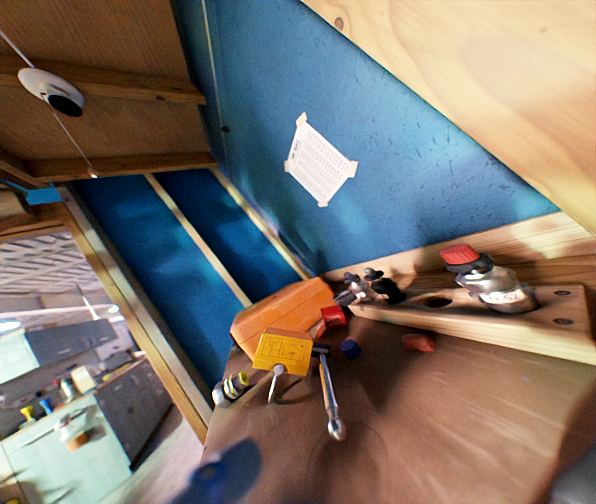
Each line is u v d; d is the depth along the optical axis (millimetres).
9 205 637
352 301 433
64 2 461
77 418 1293
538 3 120
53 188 842
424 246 417
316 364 290
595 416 103
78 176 775
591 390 114
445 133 282
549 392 122
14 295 2543
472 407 135
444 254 185
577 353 127
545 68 131
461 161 287
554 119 140
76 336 1743
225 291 891
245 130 725
